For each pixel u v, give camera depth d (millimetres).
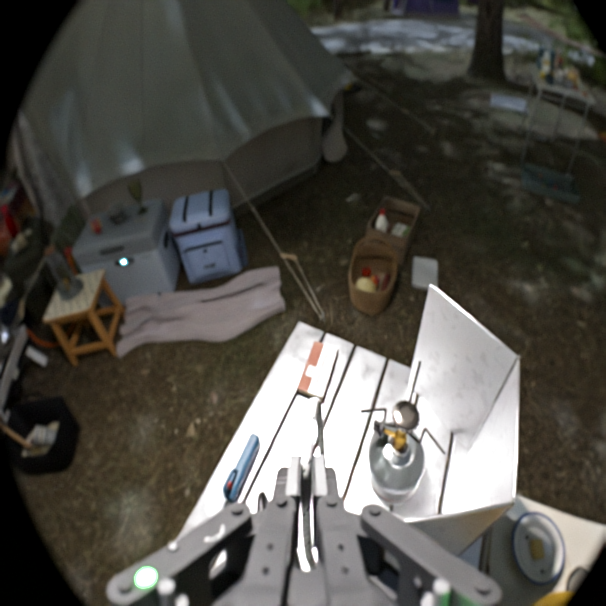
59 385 1641
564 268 2067
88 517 1203
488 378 469
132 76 2146
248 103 2390
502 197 2684
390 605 83
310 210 2652
